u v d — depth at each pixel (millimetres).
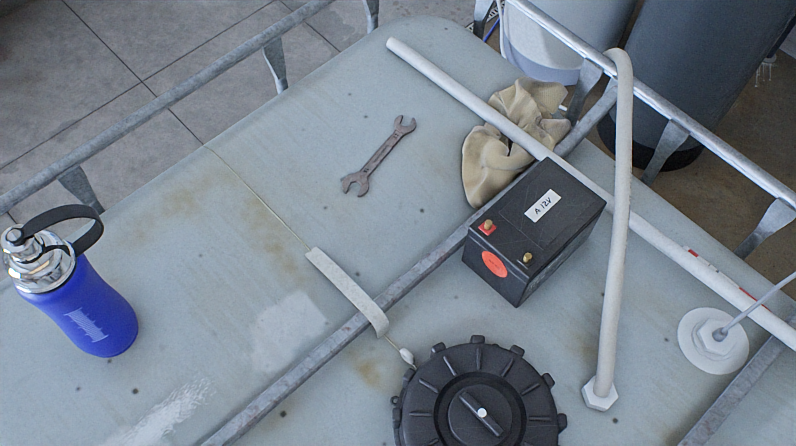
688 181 2254
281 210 911
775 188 887
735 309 894
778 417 821
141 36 2503
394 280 904
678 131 942
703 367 856
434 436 758
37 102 2356
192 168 942
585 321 882
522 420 773
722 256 935
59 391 794
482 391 776
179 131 2311
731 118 2378
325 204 916
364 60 1034
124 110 2347
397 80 1017
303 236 894
